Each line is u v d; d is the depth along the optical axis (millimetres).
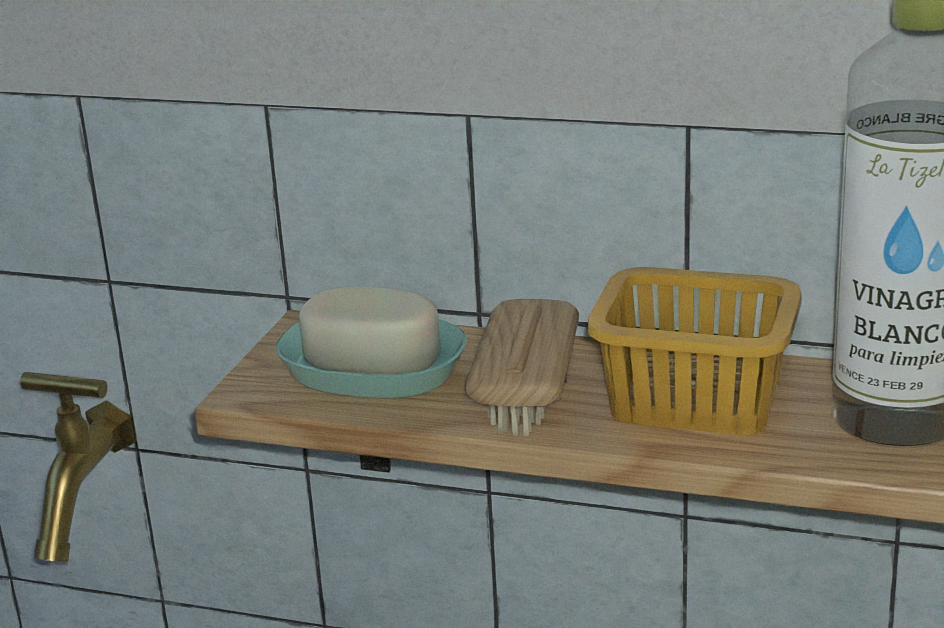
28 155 1186
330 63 1079
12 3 1135
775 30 976
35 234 1216
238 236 1160
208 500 1278
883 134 937
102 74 1138
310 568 1276
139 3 1104
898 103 930
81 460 1214
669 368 962
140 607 1353
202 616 1336
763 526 1132
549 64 1031
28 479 1329
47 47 1142
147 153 1153
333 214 1127
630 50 1010
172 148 1144
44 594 1382
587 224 1070
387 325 1024
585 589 1202
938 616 1118
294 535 1267
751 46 985
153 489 1291
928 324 905
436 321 1045
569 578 1202
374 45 1063
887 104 930
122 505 1309
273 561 1285
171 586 1332
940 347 914
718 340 938
